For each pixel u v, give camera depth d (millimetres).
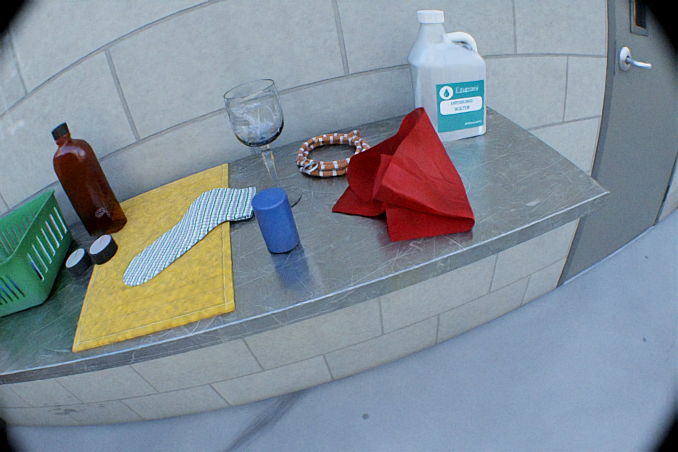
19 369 322
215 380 1057
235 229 479
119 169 584
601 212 1111
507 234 385
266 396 1189
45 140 488
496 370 1122
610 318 1123
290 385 1175
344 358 1147
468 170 496
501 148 532
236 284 398
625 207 1163
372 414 1098
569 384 986
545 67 676
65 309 408
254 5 484
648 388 823
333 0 510
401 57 604
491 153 524
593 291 1250
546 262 1165
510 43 623
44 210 459
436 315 1138
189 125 581
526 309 1284
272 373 1101
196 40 493
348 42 565
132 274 429
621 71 726
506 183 459
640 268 1249
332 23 537
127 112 527
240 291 389
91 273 463
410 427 1035
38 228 435
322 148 616
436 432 1001
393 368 1223
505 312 1286
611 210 1131
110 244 470
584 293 1258
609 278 1271
